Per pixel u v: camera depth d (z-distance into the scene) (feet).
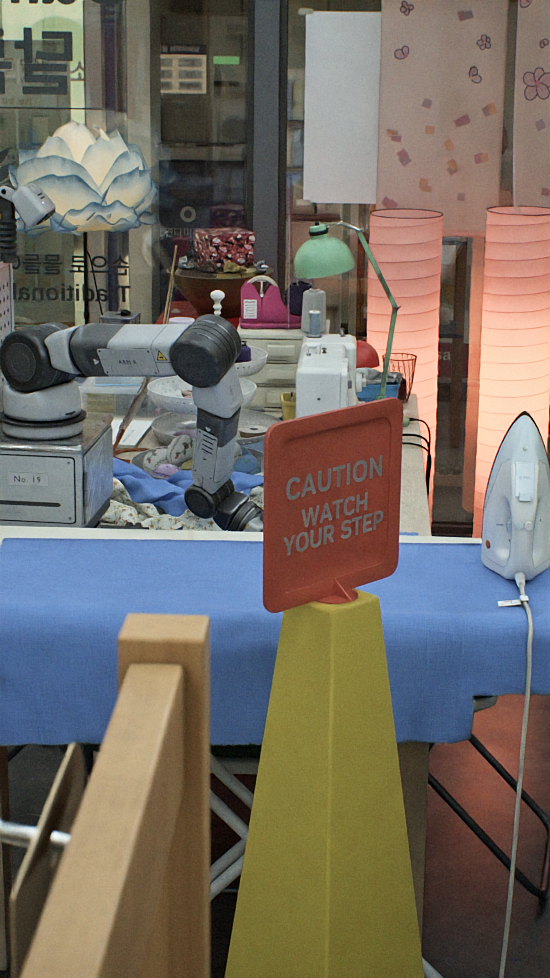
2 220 10.940
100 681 8.956
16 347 10.641
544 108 17.814
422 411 17.578
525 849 12.828
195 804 2.395
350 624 7.745
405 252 17.083
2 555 9.819
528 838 12.992
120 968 1.760
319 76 18.263
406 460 13.802
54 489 10.682
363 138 18.411
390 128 18.368
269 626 8.882
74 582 9.399
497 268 17.446
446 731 8.963
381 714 7.952
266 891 8.128
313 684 7.788
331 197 18.596
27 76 18.426
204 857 2.423
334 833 7.823
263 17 17.977
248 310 15.367
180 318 15.670
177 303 18.567
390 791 8.053
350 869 7.923
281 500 7.505
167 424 14.580
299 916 7.985
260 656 8.871
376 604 7.848
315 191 18.588
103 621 8.912
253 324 15.315
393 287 17.203
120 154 17.331
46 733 9.047
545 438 17.991
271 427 7.375
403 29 18.088
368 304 17.539
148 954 2.462
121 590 9.285
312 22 18.119
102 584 9.373
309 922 7.941
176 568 9.635
